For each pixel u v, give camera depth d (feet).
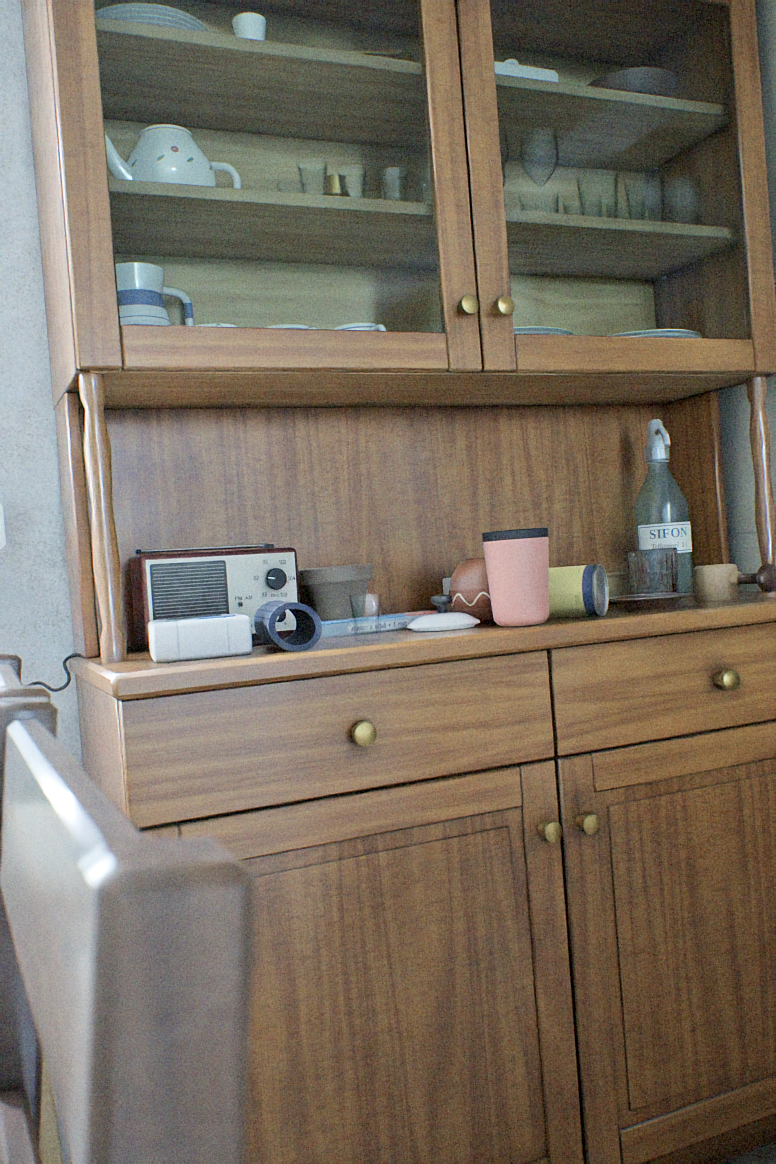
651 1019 4.638
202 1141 0.648
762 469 5.558
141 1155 0.632
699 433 6.045
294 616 4.466
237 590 4.818
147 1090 0.634
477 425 5.817
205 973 0.650
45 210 4.600
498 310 4.716
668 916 4.684
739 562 6.037
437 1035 4.205
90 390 4.123
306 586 5.138
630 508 6.236
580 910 4.483
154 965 0.637
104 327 4.077
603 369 5.041
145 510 5.059
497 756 4.327
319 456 5.431
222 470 5.218
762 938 4.906
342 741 4.046
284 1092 3.939
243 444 5.264
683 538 5.738
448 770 4.233
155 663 3.963
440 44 4.702
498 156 4.817
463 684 4.267
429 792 4.196
